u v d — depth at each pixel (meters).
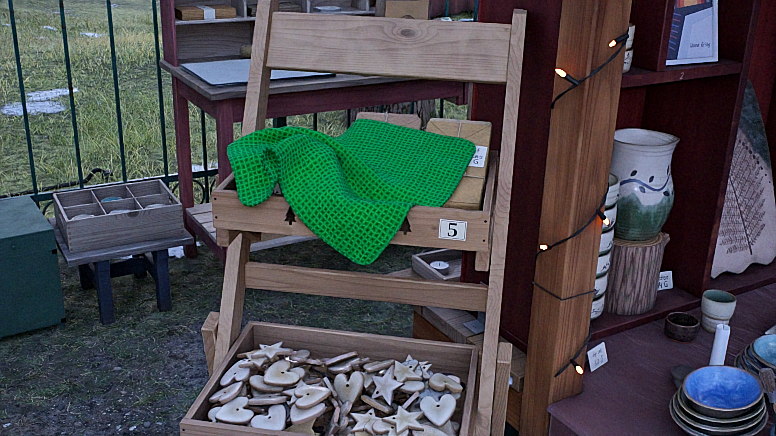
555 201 1.212
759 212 1.753
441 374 1.162
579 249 1.220
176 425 2.575
